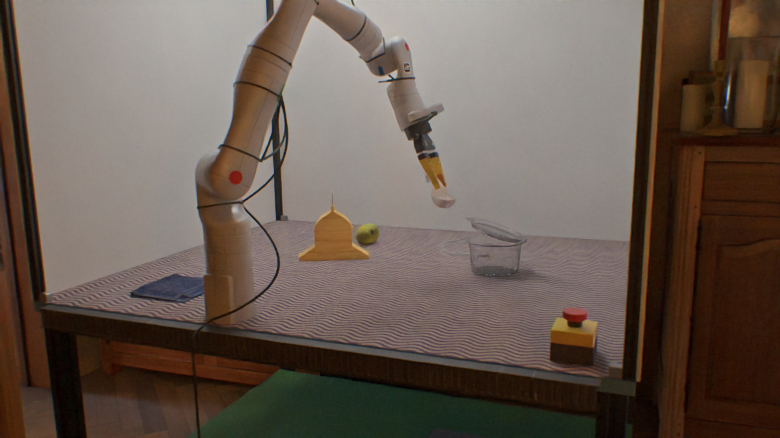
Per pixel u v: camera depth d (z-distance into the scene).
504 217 2.109
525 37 1.986
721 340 2.070
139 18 1.720
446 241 1.998
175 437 2.454
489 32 2.022
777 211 1.947
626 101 1.915
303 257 1.794
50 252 1.507
